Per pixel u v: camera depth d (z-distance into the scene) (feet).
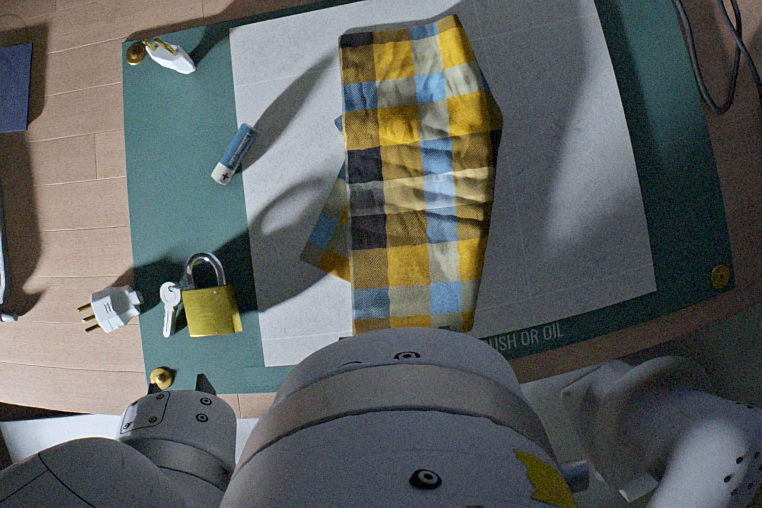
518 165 1.442
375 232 1.451
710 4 1.481
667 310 1.221
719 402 0.957
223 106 1.671
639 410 1.251
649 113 1.417
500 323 1.309
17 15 1.947
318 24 1.689
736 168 1.308
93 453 0.650
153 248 1.562
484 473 0.262
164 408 0.969
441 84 1.536
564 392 1.626
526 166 1.437
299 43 1.680
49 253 1.620
